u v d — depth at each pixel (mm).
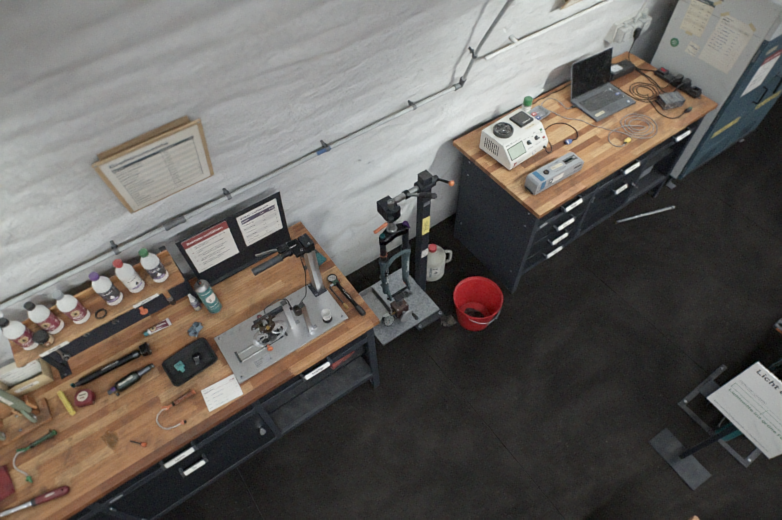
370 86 2102
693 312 3204
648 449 2741
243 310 2341
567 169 2680
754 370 1999
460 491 2650
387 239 2328
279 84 1688
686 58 3206
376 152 2679
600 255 3473
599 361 3037
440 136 2961
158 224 2102
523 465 2714
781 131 4117
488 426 2839
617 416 2847
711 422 2812
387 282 2621
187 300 2380
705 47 3075
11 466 1971
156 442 2009
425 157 3033
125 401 2108
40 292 1998
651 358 3038
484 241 3272
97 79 1067
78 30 785
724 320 3166
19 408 1973
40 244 1748
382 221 3231
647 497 2606
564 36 2860
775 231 3546
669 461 2691
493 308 3166
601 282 3350
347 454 2774
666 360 3027
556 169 2670
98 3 719
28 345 1821
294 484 2693
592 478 2667
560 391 2940
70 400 2117
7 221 1522
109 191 1692
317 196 2667
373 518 2590
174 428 2038
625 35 3115
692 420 2822
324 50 1591
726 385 2163
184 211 2140
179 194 1987
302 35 1403
